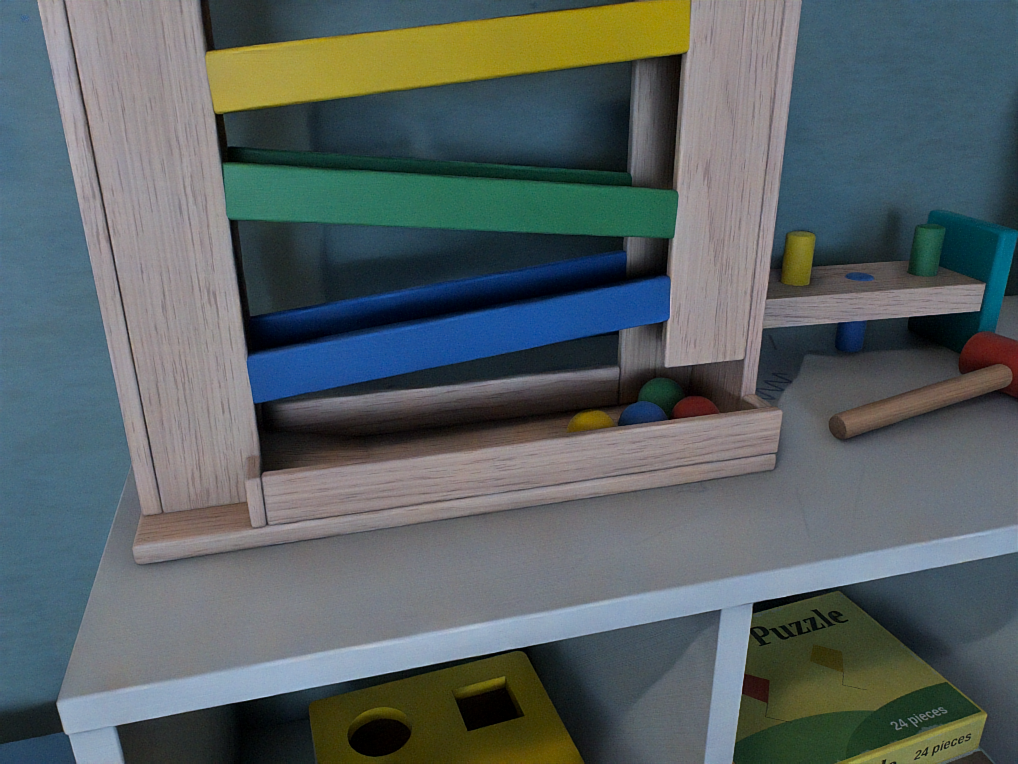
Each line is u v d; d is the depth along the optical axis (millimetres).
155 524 416
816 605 707
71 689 327
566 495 454
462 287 488
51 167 574
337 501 418
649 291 452
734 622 412
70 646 712
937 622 675
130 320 385
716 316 469
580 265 503
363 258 656
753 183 444
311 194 386
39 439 640
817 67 699
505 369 642
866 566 413
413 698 611
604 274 509
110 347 387
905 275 652
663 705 492
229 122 593
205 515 424
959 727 586
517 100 642
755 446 477
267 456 457
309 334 474
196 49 351
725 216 447
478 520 440
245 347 404
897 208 773
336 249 647
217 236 381
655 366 544
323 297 659
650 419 470
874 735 575
